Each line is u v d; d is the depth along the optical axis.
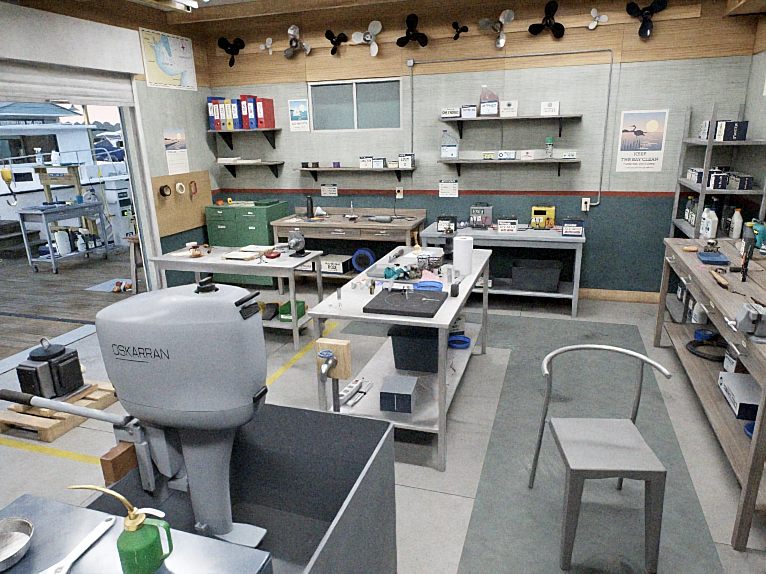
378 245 6.197
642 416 3.367
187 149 5.970
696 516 2.504
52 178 8.281
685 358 3.654
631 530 2.429
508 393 3.705
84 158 11.183
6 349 4.740
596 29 4.909
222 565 1.068
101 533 1.152
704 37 4.677
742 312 2.225
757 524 2.444
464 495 2.692
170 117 5.680
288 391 3.823
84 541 1.129
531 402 3.576
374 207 6.077
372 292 3.016
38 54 4.013
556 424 2.419
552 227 5.362
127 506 1.031
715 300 2.741
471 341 3.970
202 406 1.477
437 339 3.356
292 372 4.124
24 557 1.103
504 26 5.114
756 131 4.383
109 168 10.022
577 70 5.053
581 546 2.346
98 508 1.549
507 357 4.281
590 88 5.063
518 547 2.350
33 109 13.596
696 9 4.621
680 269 3.653
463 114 5.302
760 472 2.172
